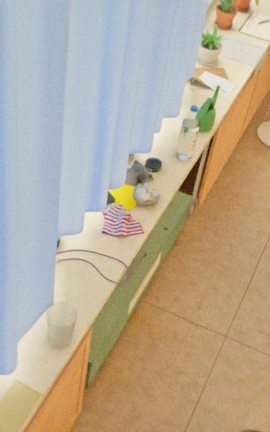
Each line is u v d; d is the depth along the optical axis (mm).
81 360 2845
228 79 4114
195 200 4293
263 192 4634
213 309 3854
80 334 2671
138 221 3146
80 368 2892
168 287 3928
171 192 3332
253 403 3459
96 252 2981
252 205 4526
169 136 3652
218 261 4124
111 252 3000
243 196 4580
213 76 4119
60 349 2611
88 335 2776
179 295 3896
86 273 2896
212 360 3609
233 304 3899
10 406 2421
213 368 3575
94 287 2847
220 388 3495
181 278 3990
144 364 3539
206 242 4227
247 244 4258
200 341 3686
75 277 2873
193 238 4238
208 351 3646
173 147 3588
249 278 4056
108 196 3231
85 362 2915
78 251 2980
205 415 3377
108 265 2943
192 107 3334
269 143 5012
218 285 3987
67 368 2655
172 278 3981
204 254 4151
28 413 2410
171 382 3483
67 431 3104
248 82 4278
